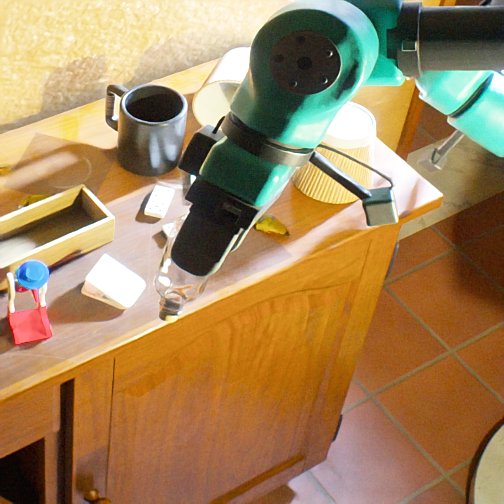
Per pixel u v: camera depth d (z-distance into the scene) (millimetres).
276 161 855
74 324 1311
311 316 1574
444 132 2787
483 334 2326
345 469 2071
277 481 1913
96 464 1500
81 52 1565
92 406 1393
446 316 2354
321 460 1964
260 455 1799
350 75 824
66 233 1408
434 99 1335
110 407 1420
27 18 1469
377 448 2109
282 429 1780
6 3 1432
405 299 2381
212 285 1368
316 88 828
